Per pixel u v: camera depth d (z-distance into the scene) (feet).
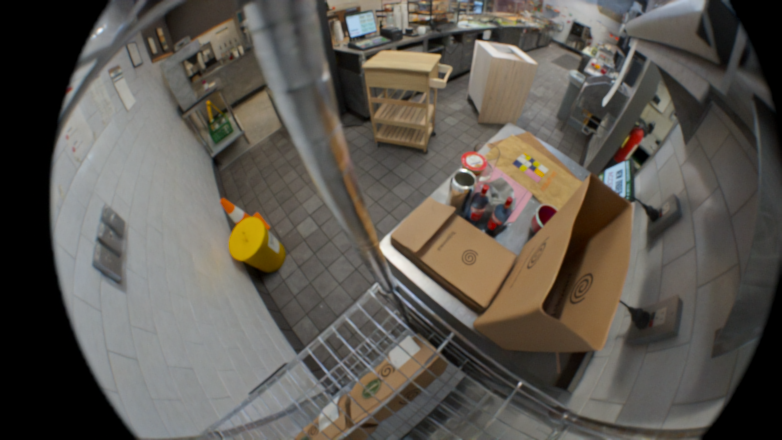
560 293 1.178
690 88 0.168
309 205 5.560
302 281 4.363
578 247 1.336
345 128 7.522
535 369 1.175
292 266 4.551
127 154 1.142
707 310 0.294
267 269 4.185
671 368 0.325
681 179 0.961
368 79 4.905
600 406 0.581
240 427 0.690
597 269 0.916
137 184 1.313
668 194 1.118
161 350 0.639
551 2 17.297
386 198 5.728
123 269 0.637
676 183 1.028
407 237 1.642
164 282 1.225
